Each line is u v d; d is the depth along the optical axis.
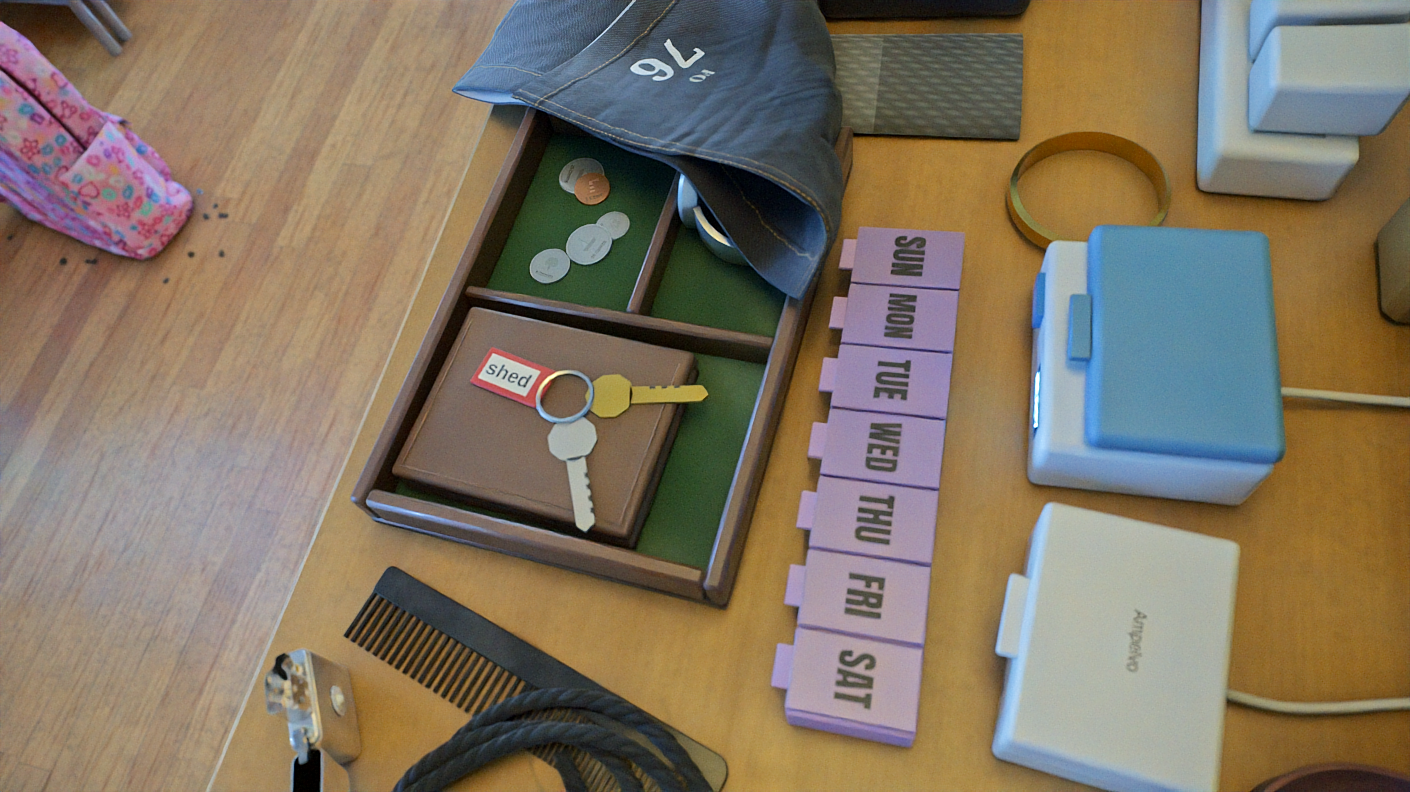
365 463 0.457
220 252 1.658
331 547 0.441
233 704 1.298
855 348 0.411
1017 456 0.402
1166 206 0.429
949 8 0.507
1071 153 0.464
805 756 0.365
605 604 0.405
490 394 0.431
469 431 0.425
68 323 1.660
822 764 0.363
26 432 1.570
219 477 1.464
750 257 0.433
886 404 0.397
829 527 0.378
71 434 1.551
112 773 1.285
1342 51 0.391
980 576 0.383
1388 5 0.398
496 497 0.409
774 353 0.412
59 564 1.446
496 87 0.521
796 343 0.427
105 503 1.480
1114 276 0.377
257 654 1.324
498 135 0.537
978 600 0.379
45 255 1.745
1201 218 0.436
